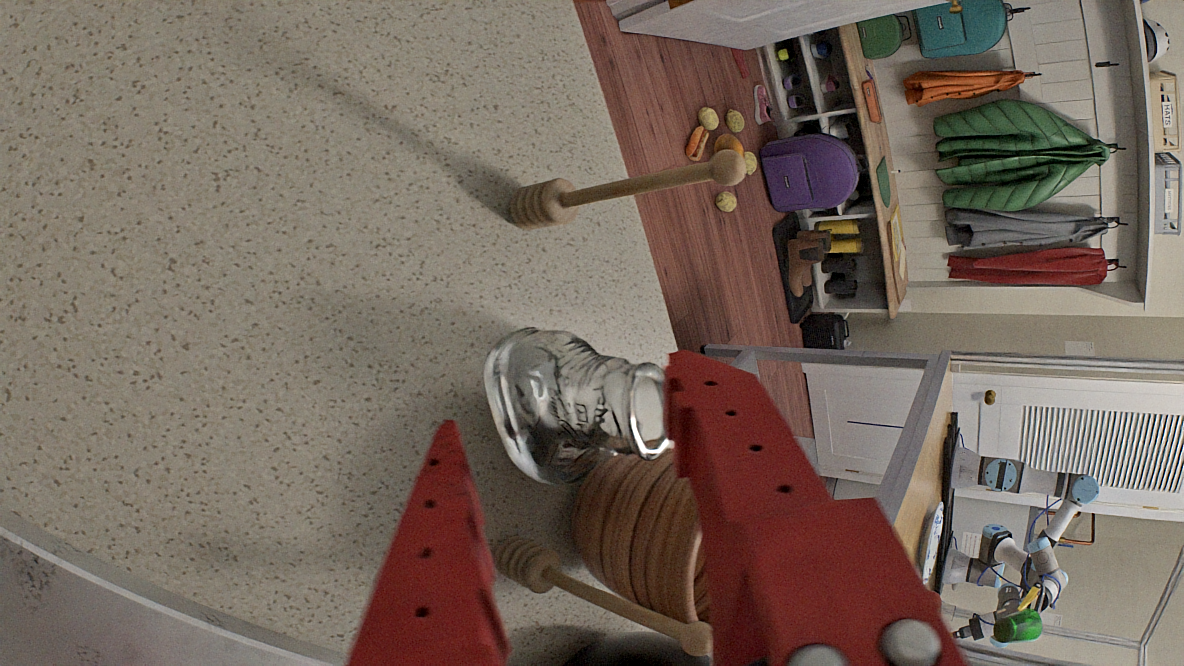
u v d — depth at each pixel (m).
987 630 1.108
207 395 0.152
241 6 0.149
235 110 0.153
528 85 0.245
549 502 0.262
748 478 0.077
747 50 2.281
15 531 0.096
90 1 0.112
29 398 0.110
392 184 0.199
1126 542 2.271
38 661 0.093
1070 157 1.765
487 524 0.235
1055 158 1.807
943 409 1.328
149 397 0.138
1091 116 1.737
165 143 0.138
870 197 2.589
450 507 0.079
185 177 0.144
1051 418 1.938
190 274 0.147
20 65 0.100
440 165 0.214
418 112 0.205
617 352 0.295
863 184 2.565
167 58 0.134
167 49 0.134
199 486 0.149
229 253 0.156
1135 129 1.622
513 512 0.246
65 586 0.103
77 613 0.104
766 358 1.819
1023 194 1.926
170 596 0.133
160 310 0.140
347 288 0.188
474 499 0.092
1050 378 1.855
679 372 0.105
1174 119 1.486
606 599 0.198
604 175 0.284
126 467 0.131
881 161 2.276
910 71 2.203
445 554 0.071
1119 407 1.686
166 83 0.135
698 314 1.988
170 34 0.134
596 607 0.288
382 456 0.199
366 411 0.194
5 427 0.104
